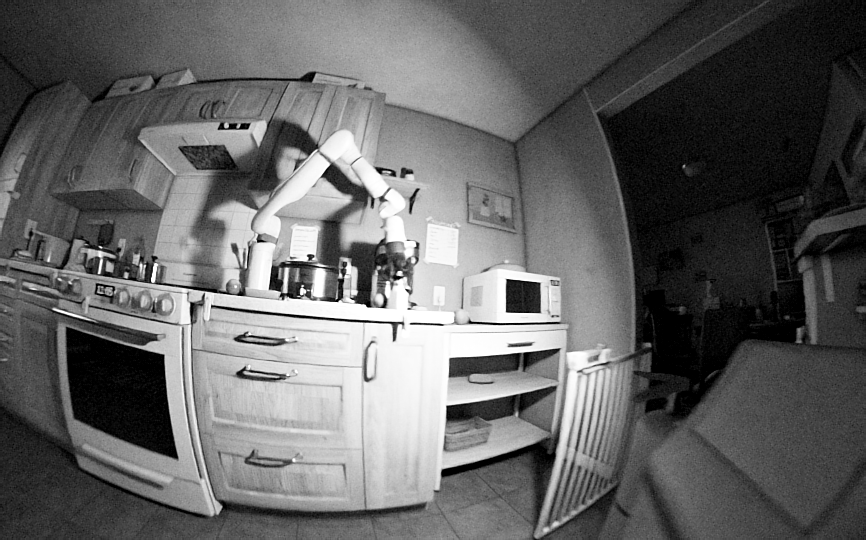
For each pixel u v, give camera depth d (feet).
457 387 4.074
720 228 6.255
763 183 3.399
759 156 2.649
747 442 0.282
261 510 1.870
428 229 5.068
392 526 2.196
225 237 3.665
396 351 2.623
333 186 3.456
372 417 2.415
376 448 2.369
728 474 0.276
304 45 3.163
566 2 2.011
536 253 5.506
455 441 3.602
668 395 1.275
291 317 2.285
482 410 4.999
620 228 3.387
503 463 3.831
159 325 1.575
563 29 2.566
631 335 3.043
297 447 2.092
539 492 2.770
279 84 3.262
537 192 5.516
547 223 5.186
